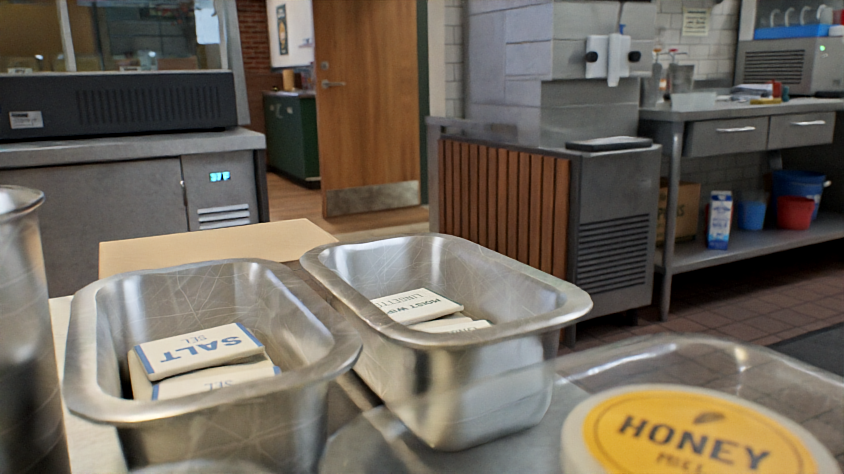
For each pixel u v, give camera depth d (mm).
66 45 1686
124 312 340
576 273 2183
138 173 1717
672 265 2743
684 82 2717
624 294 2635
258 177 1857
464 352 269
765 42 3467
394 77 4941
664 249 2717
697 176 3742
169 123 1832
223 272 364
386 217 4924
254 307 365
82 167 1654
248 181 1877
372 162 4999
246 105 2112
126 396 325
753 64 3544
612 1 2392
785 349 2469
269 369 294
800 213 3239
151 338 352
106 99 1748
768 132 2798
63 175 1638
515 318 341
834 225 3363
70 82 1701
